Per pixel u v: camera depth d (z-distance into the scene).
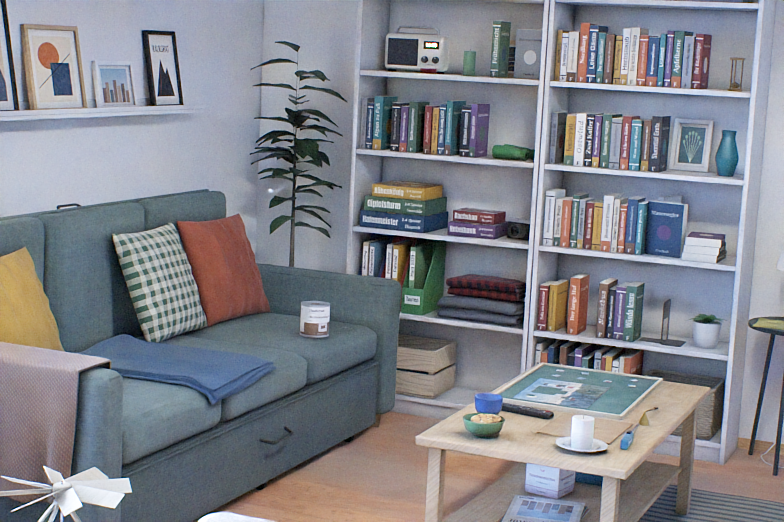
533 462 3.882
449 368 6.069
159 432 4.195
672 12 5.613
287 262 6.448
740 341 5.515
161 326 5.040
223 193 5.803
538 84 5.576
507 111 5.930
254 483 4.780
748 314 5.624
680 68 5.384
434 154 5.816
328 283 5.712
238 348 5.043
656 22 5.642
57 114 4.899
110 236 5.040
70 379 3.864
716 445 5.463
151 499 4.191
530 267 5.673
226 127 6.154
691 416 4.764
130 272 5.002
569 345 5.720
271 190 6.438
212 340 5.176
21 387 3.931
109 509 3.937
